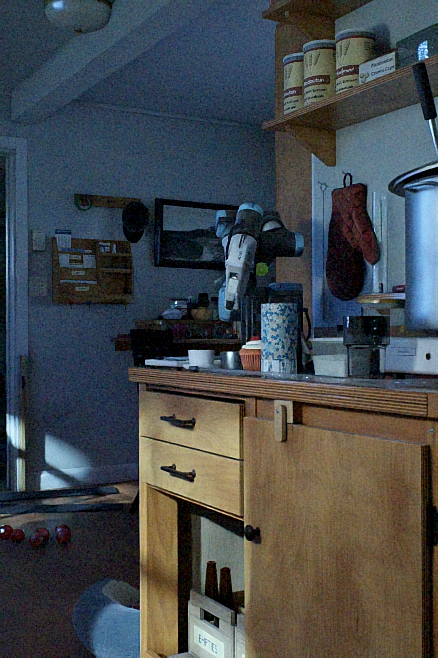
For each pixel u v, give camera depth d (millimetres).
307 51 2223
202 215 5615
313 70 2208
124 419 5384
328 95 2199
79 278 5156
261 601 1639
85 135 5262
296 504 1537
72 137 5220
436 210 1462
